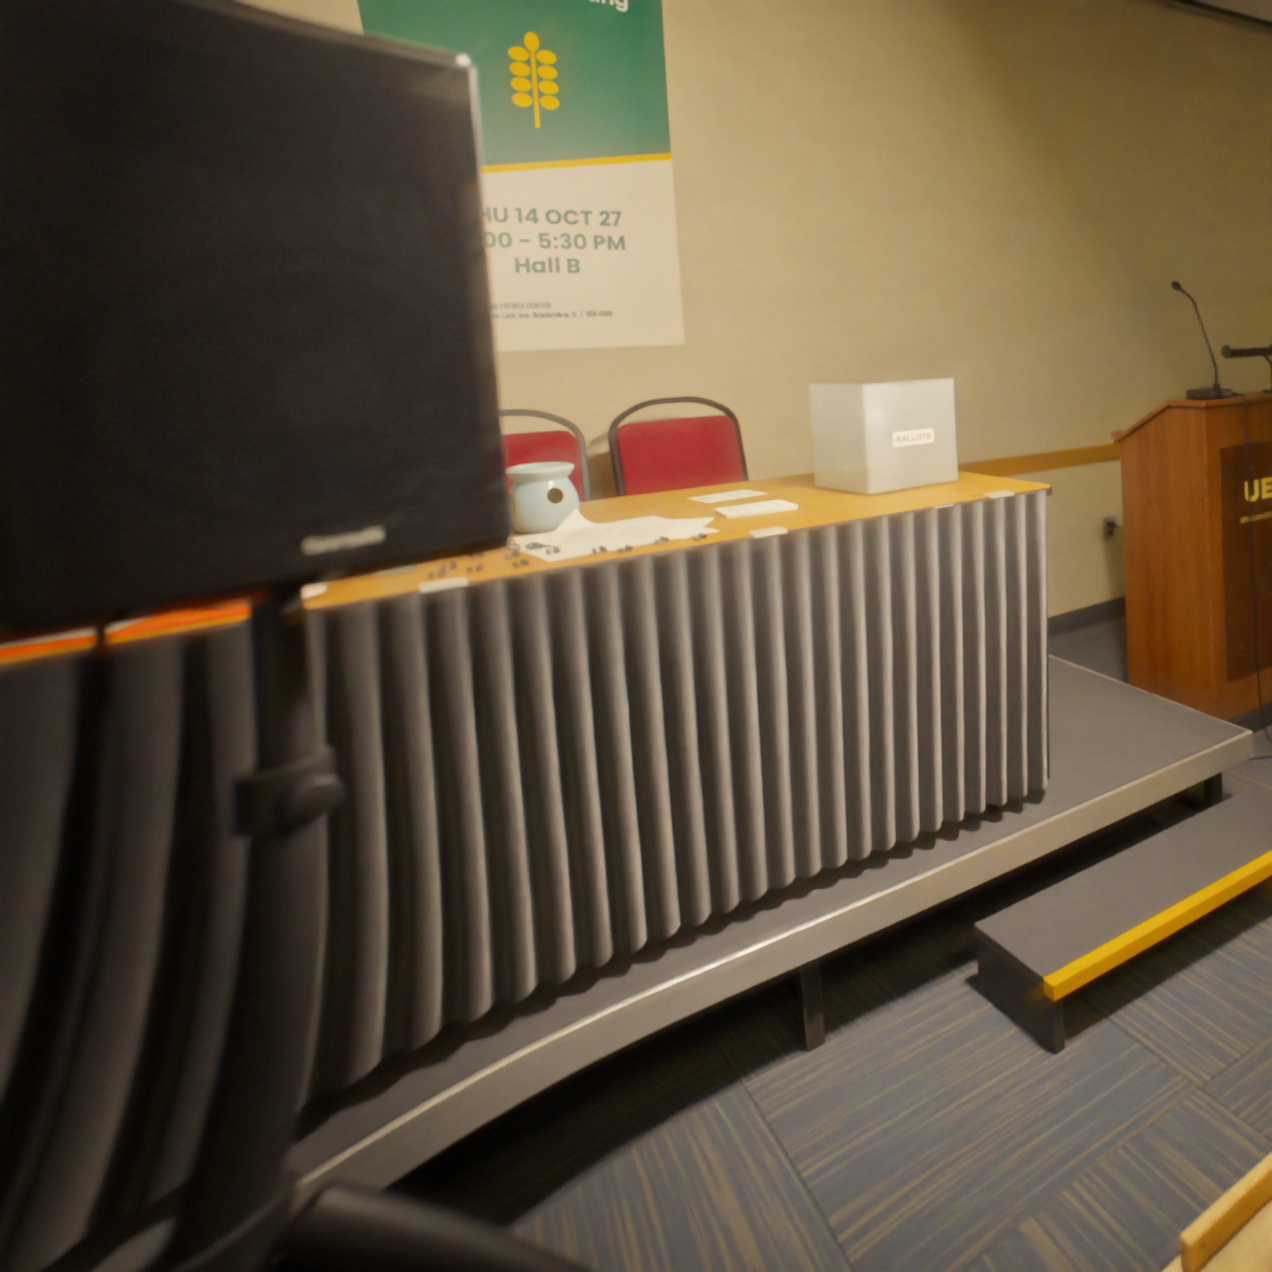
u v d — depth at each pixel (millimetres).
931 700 2075
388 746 1478
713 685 1774
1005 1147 1694
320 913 995
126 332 787
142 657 1321
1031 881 2536
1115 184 4684
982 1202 1590
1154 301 4880
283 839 963
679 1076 1889
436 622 1495
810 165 3701
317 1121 1521
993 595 2166
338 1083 1495
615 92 3248
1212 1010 2027
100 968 1350
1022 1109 1777
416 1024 1526
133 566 793
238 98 832
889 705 2021
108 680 1026
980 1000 2082
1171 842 2412
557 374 3173
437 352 945
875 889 1978
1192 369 5075
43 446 766
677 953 1780
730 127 3503
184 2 818
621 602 1679
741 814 1842
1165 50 4863
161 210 800
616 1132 1778
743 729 1819
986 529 2155
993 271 4249
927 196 4027
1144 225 4816
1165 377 4950
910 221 3981
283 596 951
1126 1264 1481
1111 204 4672
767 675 1844
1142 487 3473
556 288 3159
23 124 767
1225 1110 1759
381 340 905
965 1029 1993
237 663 1365
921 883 2025
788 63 3630
